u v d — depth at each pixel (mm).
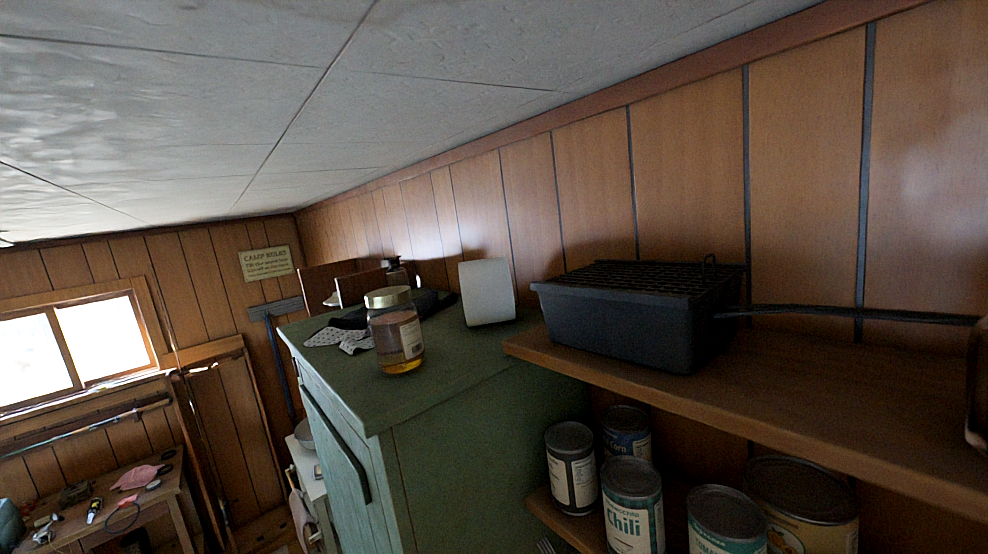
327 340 776
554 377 670
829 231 405
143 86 332
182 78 328
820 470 441
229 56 303
